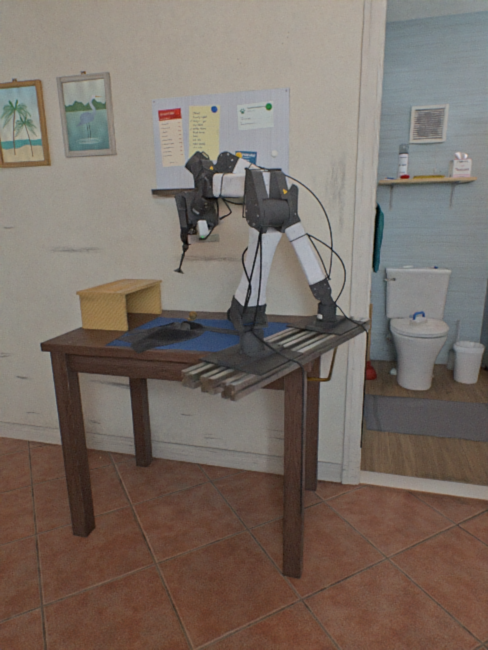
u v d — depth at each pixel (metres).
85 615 1.321
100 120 1.839
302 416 1.086
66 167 1.939
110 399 2.181
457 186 3.157
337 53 1.567
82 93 1.830
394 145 3.196
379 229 2.099
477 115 3.022
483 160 3.078
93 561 1.529
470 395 2.878
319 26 1.561
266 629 1.269
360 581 1.431
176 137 1.776
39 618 1.313
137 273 1.976
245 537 1.633
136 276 1.981
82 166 1.919
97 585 1.429
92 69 1.805
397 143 3.188
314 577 1.449
